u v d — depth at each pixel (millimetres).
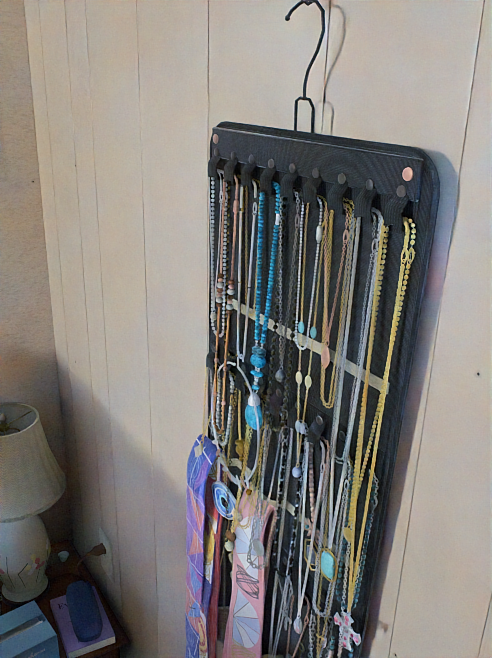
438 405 564
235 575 841
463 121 488
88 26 1054
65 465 1720
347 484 639
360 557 662
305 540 736
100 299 1250
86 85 1108
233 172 698
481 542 551
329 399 654
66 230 1348
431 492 591
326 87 609
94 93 1084
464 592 579
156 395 1102
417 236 513
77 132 1187
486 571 552
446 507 578
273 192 648
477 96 474
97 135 1108
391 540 651
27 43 1337
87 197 1206
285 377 697
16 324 1520
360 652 702
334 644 738
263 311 725
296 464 693
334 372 628
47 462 1457
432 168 488
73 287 1380
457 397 544
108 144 1074
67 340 1493
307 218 625
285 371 712
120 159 1044
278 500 745
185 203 886
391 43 532
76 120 1179
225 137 709
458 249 515
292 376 702
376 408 596
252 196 699
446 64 491
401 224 507
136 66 934
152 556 1275
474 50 469
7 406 1497
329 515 661
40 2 1225
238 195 721
